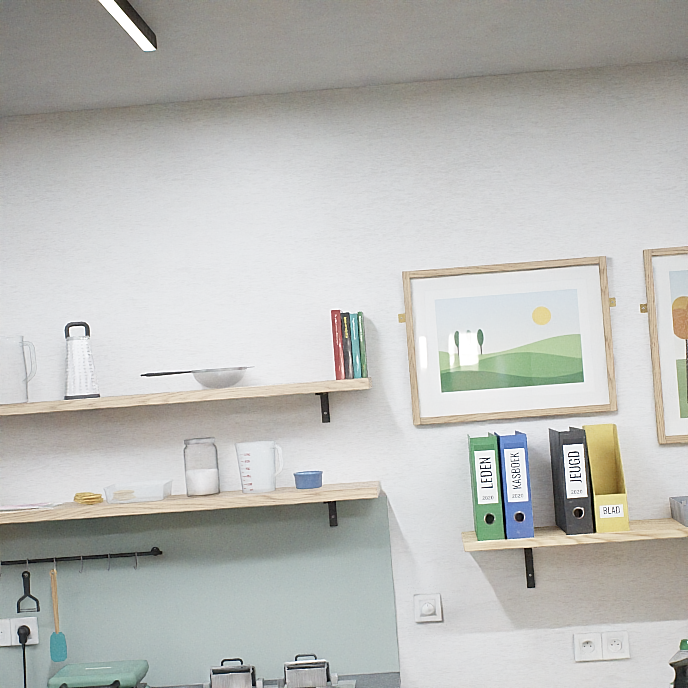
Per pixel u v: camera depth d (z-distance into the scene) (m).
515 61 4.071
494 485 3.995
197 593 4.273
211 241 4.292
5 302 4.324
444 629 4.240
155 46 3.427
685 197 4.217
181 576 4.276
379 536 4.245
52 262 4.317
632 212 4.225
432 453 4.248
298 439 4.270
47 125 4.324
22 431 4.316
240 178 4.290
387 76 4.149
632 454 4.216
